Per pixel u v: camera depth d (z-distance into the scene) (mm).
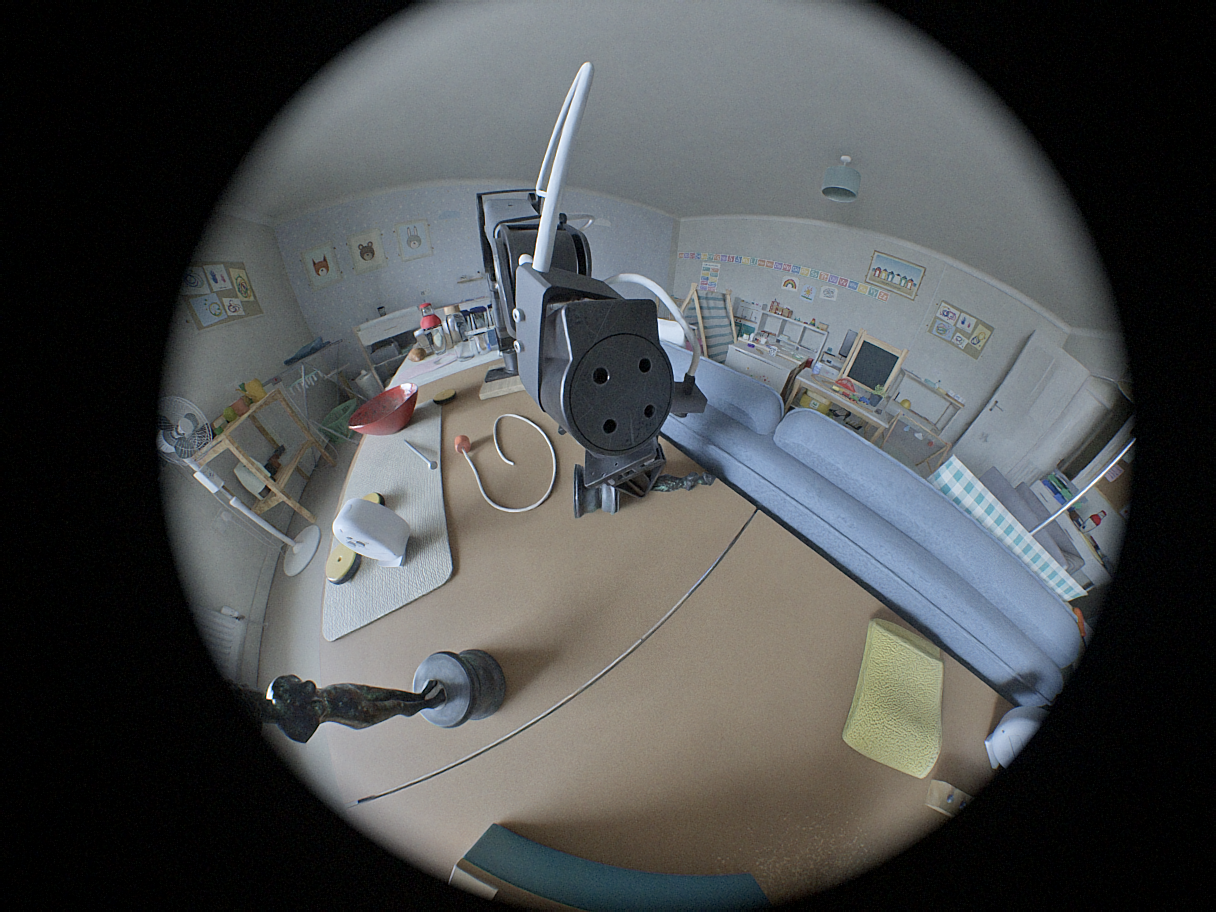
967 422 1432
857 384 1796
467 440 323
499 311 347
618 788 56
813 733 76
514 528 239
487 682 99
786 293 3004
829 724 78
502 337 426
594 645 155
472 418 403
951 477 181
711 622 176
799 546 241
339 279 908
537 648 144
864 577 195
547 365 97
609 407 91
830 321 2675
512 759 61
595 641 158
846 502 226
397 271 1397
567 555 224
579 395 81
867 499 221
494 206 145
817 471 275
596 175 1831
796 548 239
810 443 271
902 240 1311
